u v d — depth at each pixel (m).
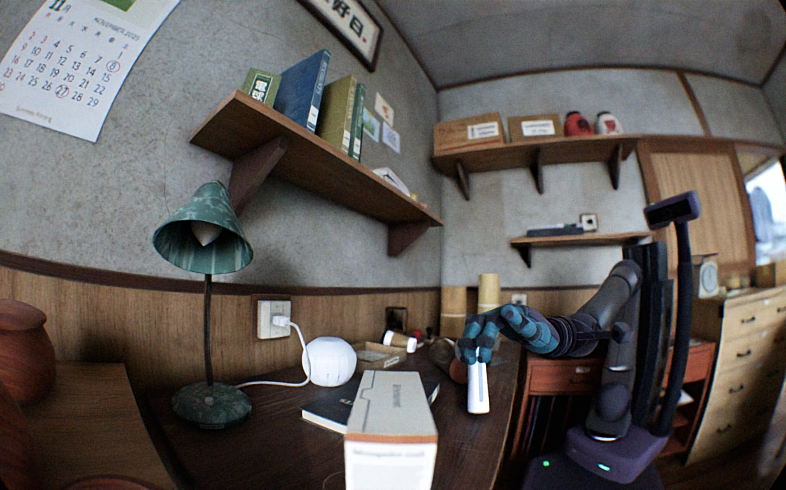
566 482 0.434
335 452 0.253
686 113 0.802
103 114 0.214
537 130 1.142
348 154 0.544
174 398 0.253
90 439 0.066
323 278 0.702
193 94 0.370
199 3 0.318
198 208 0.217
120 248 0.267
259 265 0.525
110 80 0.207
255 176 0.404
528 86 1.447
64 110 0.142
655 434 0.294
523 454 0.792
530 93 1.436
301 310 0.619
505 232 1.424
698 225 0.756
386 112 1.068
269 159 0.392
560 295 1.204
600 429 0.428
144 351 0.279
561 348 0.285
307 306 0.639
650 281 0.480
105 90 0.205
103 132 0.223
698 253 0.743
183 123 0.362
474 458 0.237
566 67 1.294
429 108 1.607
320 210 0.706
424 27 1.225
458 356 0.485
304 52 0.635
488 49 1.332
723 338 0.364
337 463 0.230
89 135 0.198
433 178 1.553
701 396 0.369
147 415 0.246
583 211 1.202
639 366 0.451
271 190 0.561
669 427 0.274
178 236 0.252
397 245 0.998
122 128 0.254
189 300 0.374
